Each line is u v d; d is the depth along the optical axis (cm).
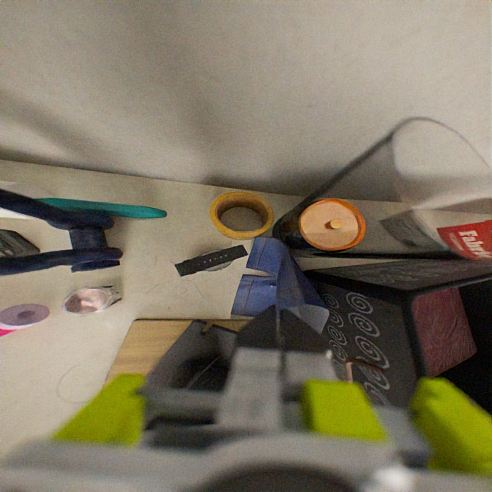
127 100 10.5
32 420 13.2
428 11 6.9
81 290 15.1
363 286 13.0
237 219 23.4
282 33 7.5
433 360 19.3
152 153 15.9
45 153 15.5
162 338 16.7
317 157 17.2
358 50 8.2
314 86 9.9
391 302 10.4
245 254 17.4
